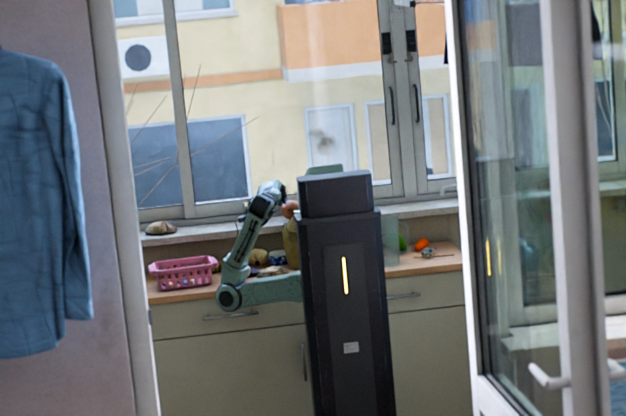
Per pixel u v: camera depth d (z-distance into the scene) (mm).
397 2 5041
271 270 4828
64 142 3140
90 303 3217
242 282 4614
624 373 2683
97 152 3342
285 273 4835
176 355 4795
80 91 3312
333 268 4156
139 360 3485
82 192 3355
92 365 3433
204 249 5142
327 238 4140
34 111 3124
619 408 3202
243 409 4856
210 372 4819
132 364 3485
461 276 4858
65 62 3296
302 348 4801
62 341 3414
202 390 4827
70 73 3302
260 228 4546
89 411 3453
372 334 4209
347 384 4225
